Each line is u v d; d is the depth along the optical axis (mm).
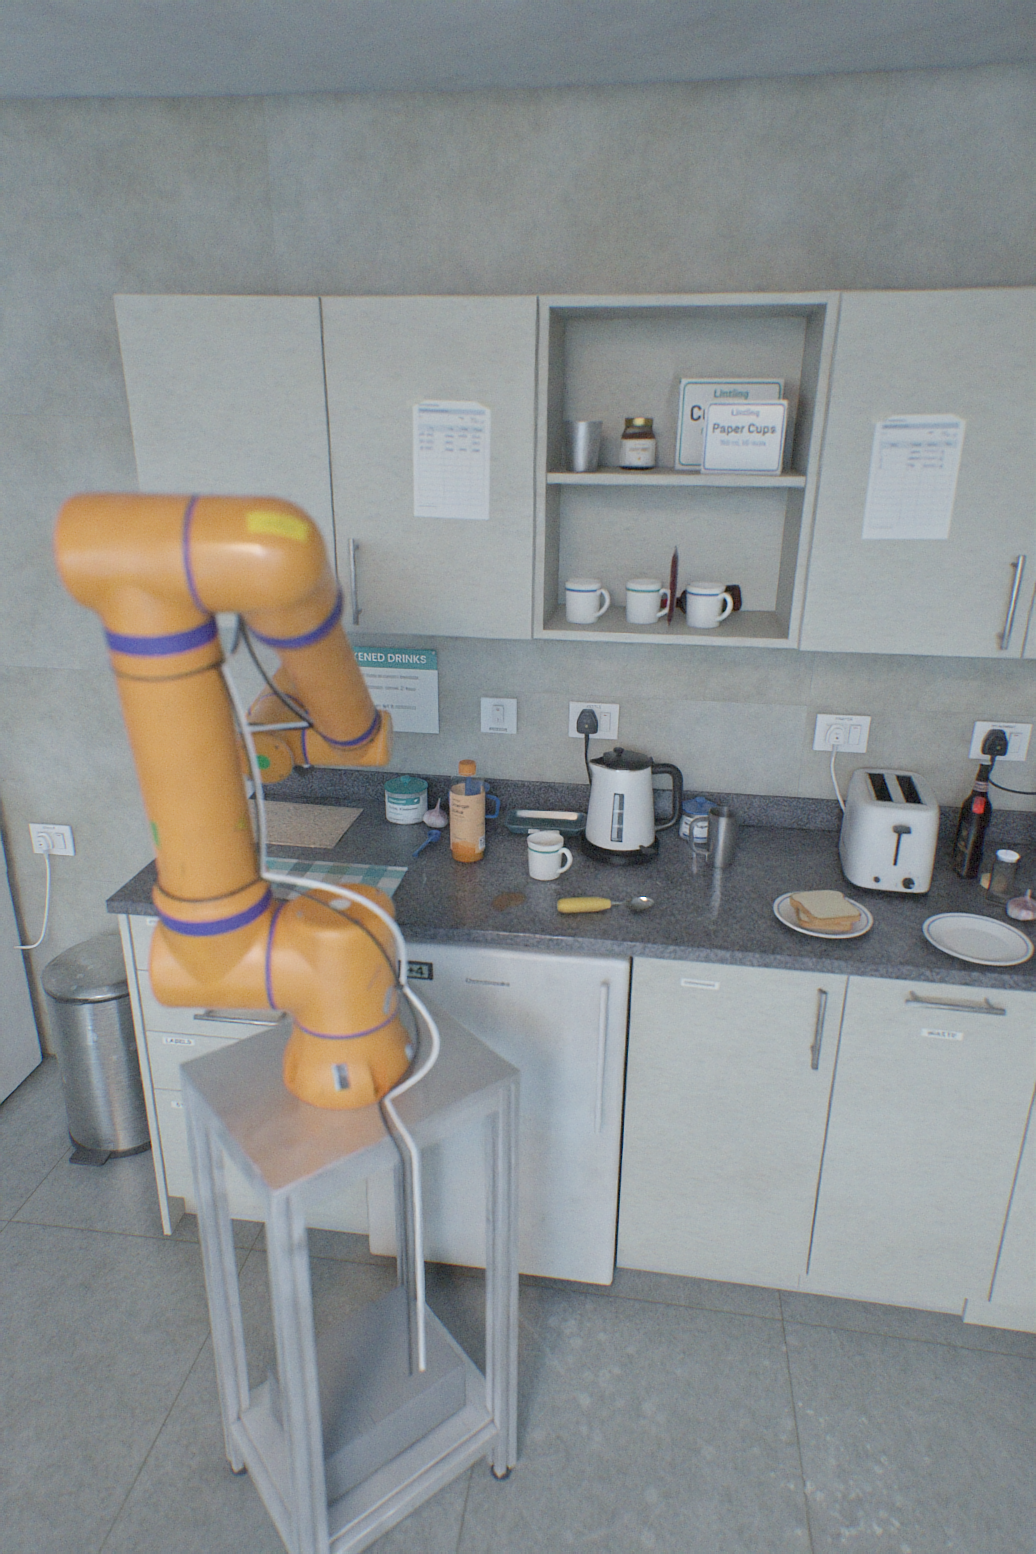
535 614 1976
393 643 2358
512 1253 1644
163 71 1876
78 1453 1872
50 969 2484
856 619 1868
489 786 2345
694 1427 1919
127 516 1089
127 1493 1805
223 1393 1762
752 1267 2124
